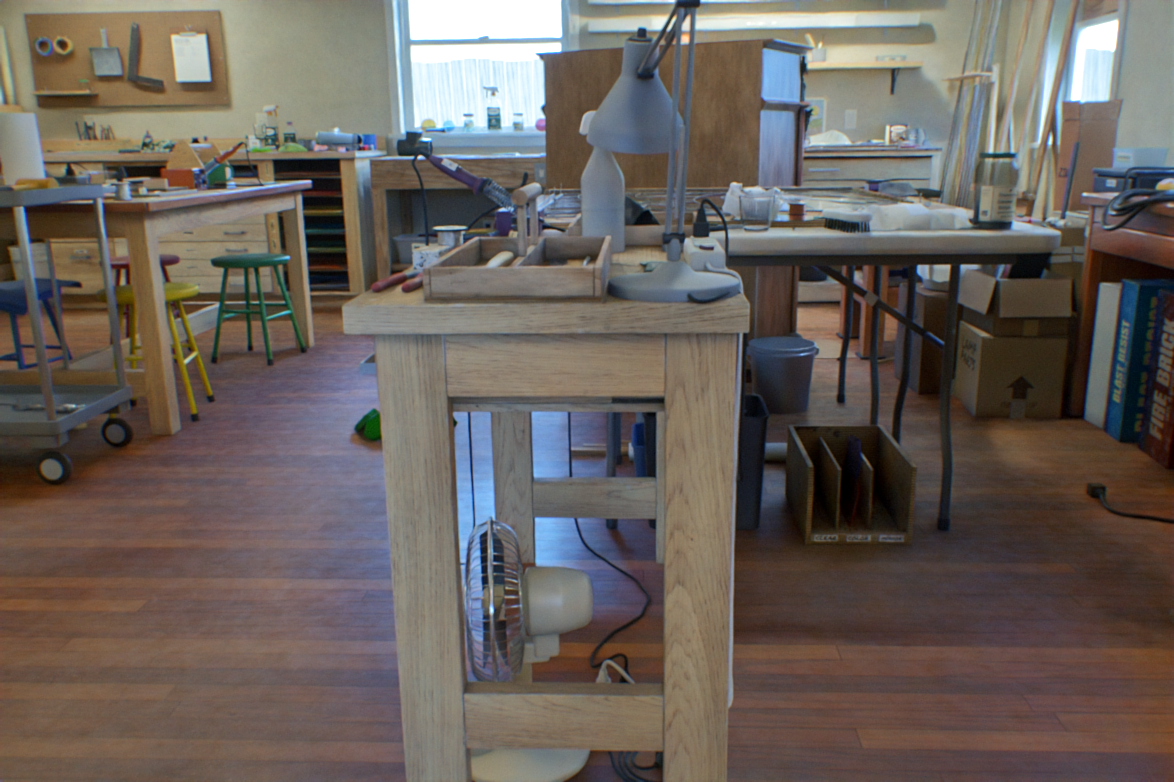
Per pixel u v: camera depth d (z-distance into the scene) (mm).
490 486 2857
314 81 6271
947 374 2462
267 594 2193
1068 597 2129
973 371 3511
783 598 2142
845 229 2341
